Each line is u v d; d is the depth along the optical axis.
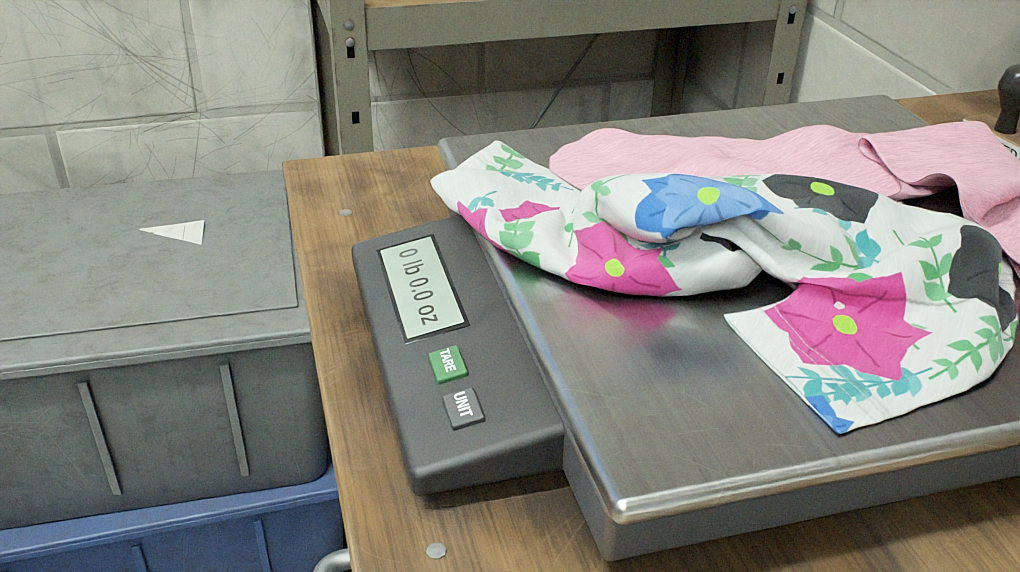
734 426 0.367
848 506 0.383
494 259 0.465
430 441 0.394
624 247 0.439
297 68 1.389
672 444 0.358
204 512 1.223
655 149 0.552
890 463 0.358
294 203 0.601
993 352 0.395
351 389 0.457
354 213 0.593
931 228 0.453
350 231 0.575
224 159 1.434
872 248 0.440
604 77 1.529
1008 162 0.536
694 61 1.520
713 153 0.521
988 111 0.740
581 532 0.387
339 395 0.453
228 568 1.316
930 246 0.421
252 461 1.217
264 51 1.363
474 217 0.473
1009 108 0.656
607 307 0.429
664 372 0.392
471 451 0.386
